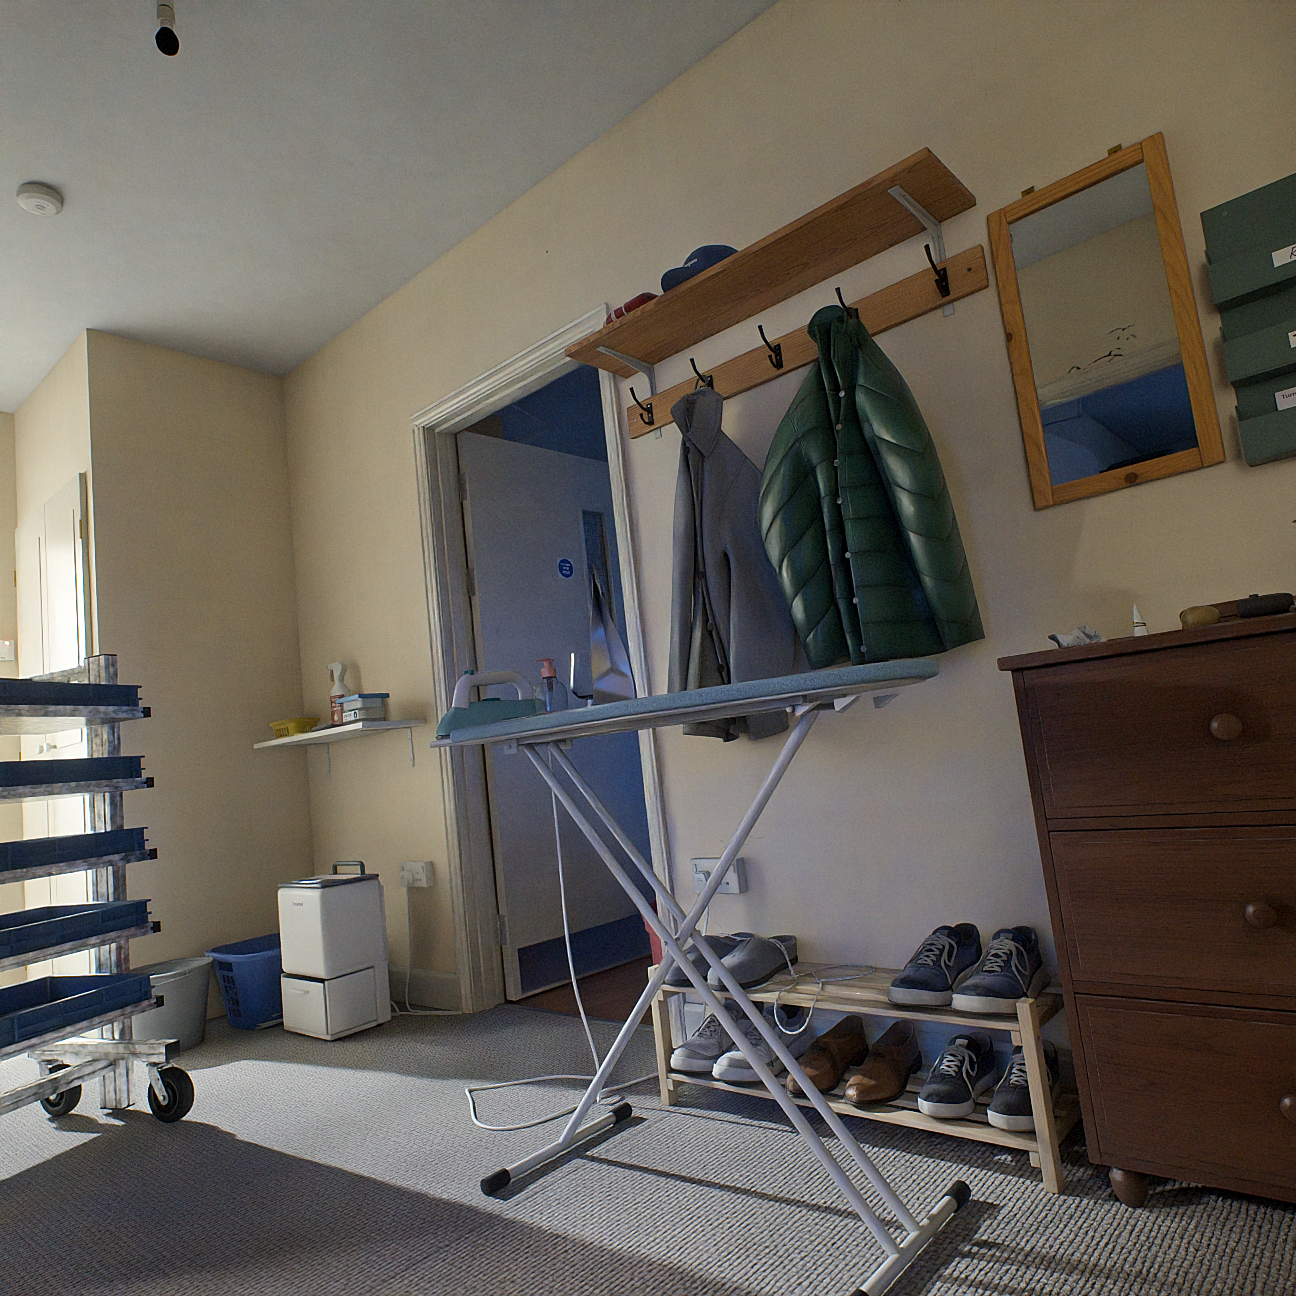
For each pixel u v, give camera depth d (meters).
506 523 3.270
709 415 2.171
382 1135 1.968
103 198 2.613
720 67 2.298
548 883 3.142
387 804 3.262
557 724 1.563
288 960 2.899
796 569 1.923
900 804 1.941
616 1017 2.673
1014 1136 1.484
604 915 3.302
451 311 3.049
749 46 2.239
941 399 1.894
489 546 3.197
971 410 1.850
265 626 3.617
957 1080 1.615
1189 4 1.599
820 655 1.924
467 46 2.215
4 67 2.126
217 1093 2.380
